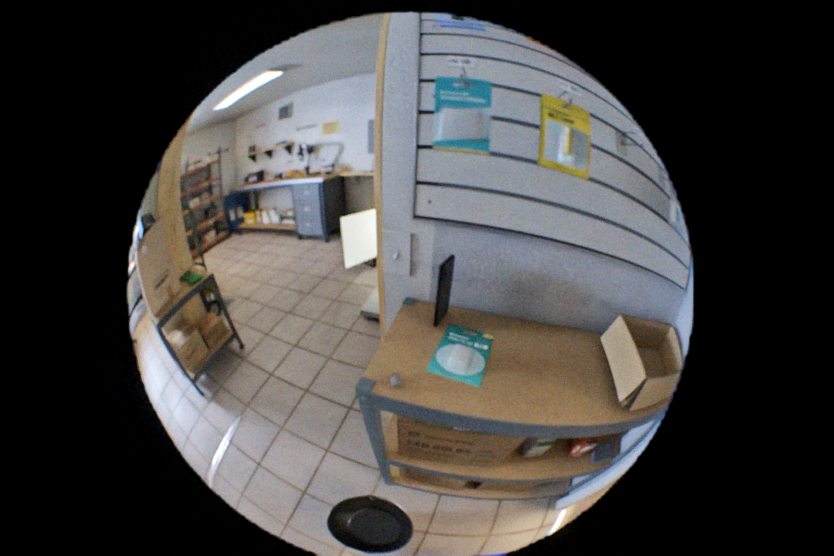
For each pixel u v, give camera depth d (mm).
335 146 3027
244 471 788
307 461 965
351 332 1821
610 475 396
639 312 461
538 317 577
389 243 584
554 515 581
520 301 570
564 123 257
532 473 539
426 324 567
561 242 450
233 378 1330
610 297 480
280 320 1888
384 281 654
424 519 738
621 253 402
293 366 1504
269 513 589
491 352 495
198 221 3132
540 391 403
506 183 425
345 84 2435
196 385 1081
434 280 609
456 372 451
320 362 1557
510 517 681
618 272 442
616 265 436
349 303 2123
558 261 488
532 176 400
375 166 496
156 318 798
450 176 450
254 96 2024
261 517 522
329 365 1543
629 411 307
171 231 1020
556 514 581
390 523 710
